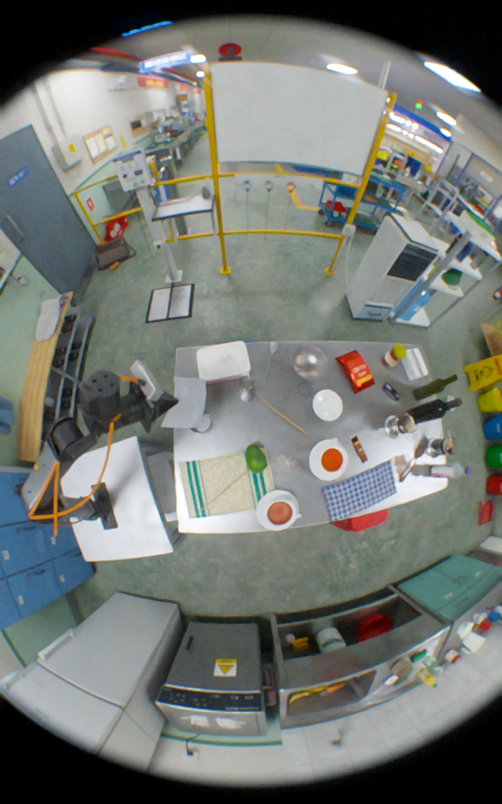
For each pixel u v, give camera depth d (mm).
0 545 451
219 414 805
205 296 1810
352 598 1188
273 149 768
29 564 593
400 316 1637
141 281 1877
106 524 654
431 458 760
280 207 2243
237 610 1182
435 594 795
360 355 849
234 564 1291
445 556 1217
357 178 2368
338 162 809
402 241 895
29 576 547
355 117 428
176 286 1836
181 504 723
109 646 527
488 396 1438
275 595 1222
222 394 824
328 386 835
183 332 1717
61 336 1443
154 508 690
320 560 1294
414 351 825
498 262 690
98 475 710
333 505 719
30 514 249
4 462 868
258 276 1874
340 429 794
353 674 417
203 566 1281
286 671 548
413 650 421
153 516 682
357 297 1609
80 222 1447
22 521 685
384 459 764
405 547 1284
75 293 1705
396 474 748
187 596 1205
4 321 865
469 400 1602
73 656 323
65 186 966
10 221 564
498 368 1254
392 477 739
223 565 1287
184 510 717
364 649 584
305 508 723
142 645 626
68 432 296
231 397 821
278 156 820
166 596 1195
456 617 460
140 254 1995
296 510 708
